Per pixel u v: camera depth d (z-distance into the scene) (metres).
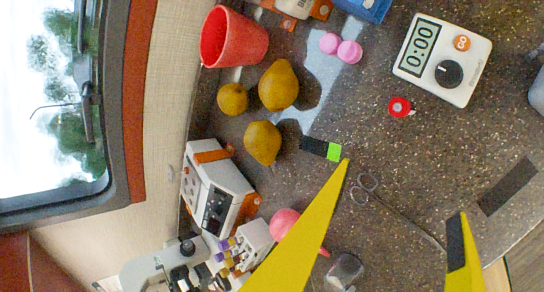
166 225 0.736
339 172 0.094
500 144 0.145
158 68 0.382
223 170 0.434
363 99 0.251
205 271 0.648
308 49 0.297
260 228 0.408
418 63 0.179
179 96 0.460
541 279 0.446
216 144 0.495
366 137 0.255
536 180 0.117
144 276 0.410
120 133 0.397
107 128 0.367
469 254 0.067
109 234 0.548
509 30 0.118
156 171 0.548
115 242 0.589
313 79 0.300
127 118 0.393
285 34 0.323
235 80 0.437
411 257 0.223
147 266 0.434
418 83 0.184
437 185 0.198
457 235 0.079
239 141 0.453
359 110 0.257
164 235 0.768
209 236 0.543
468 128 0.169
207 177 0.402
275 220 0.321
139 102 0.393
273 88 0.279
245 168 0.451
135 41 0.311
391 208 0.236
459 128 0.176
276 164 0.380
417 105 0.205
